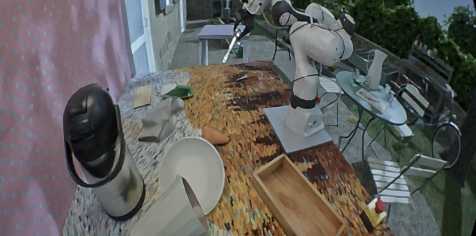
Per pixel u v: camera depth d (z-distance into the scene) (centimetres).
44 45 30.0
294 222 43.3
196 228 33.4
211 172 53.2
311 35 54.1
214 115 83.6
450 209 69.7
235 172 58.7
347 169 57.7
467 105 117.4
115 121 35.8
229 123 79.2
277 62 376.8
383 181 82.7
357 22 522.1
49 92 34.1
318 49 51.8
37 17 24.6
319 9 64.6
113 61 86.4
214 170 53.3
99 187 33.0
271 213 47.1
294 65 370.2
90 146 28.2
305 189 50.1
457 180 89.6
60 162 37.7
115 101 88.8
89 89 30.5
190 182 51.2
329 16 65.1
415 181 119.6
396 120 89.8
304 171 58.6
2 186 11.6
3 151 13.6
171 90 99.5
